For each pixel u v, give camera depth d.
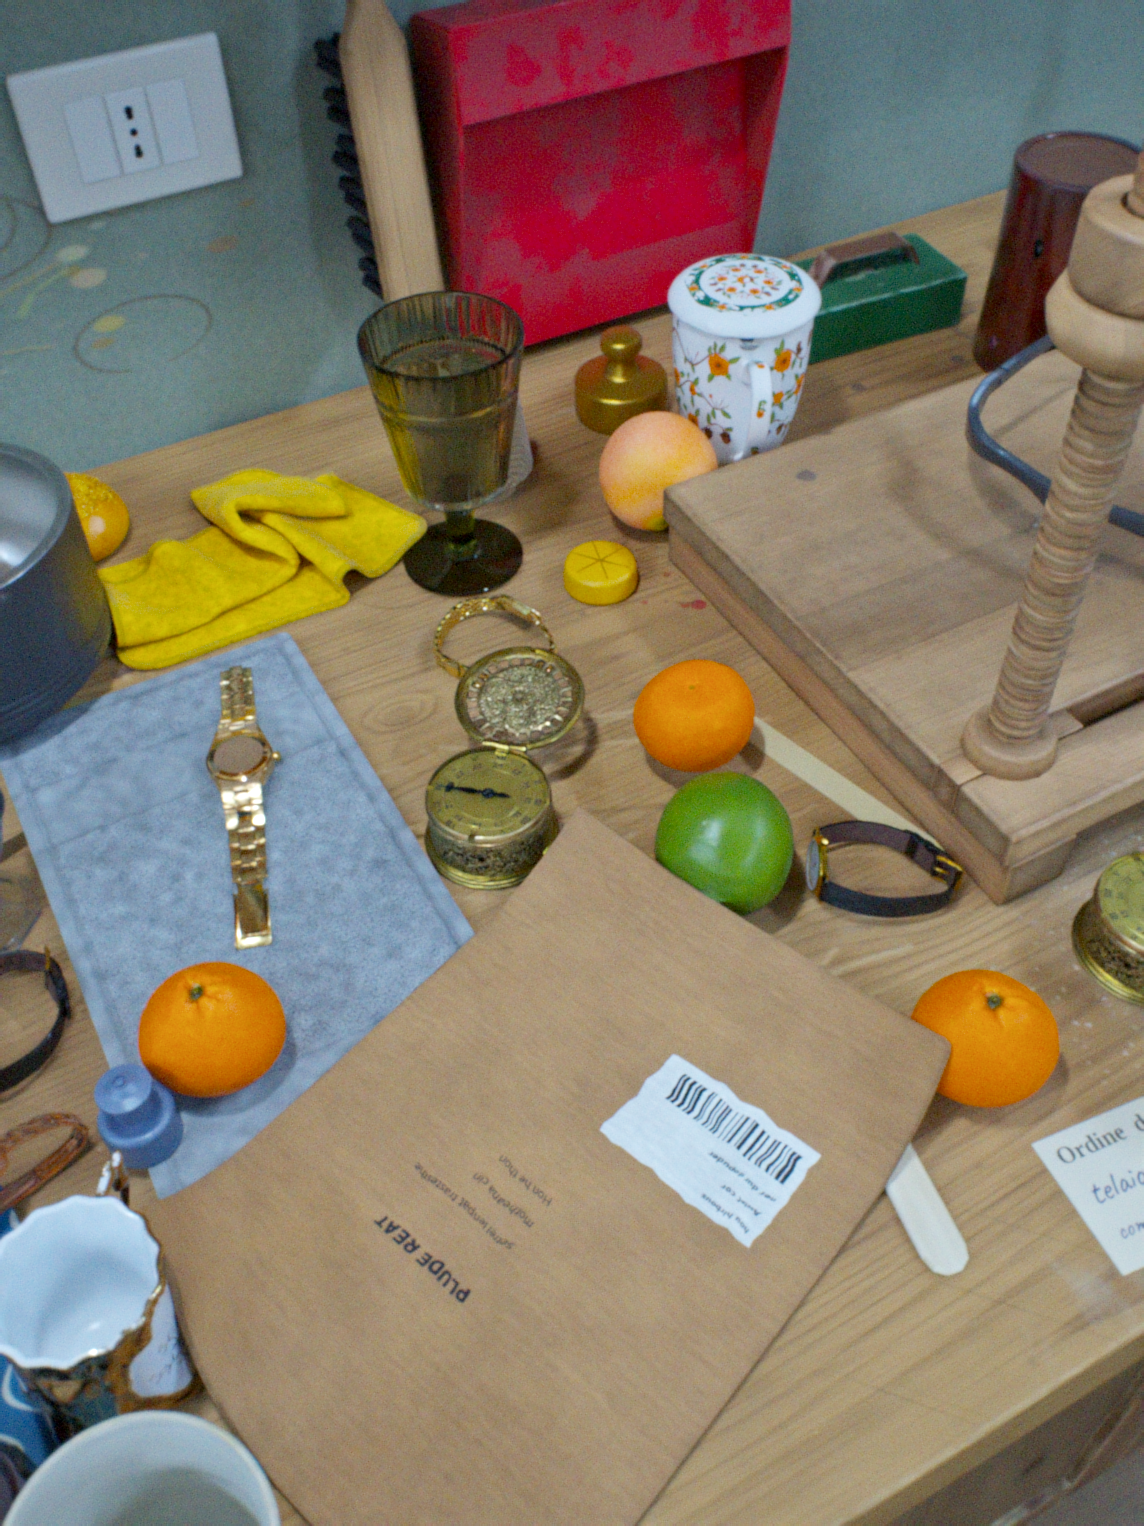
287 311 0.926
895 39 1.018
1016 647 0.612
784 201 1.064
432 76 0.836
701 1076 0.604
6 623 0.688
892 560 0.756
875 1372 0.524
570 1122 0.587
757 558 0.760
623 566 0.815
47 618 0.708
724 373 0.834
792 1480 0.500
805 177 1.059
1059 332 0.494
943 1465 0.509
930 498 0.792
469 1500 0.494
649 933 0.638
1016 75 1.094
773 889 0.638
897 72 1.038
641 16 0.842
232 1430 0.516
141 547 0.867
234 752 0.725
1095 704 0.692
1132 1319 0.535
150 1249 0.490
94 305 0.862
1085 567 0.574
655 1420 0.511
